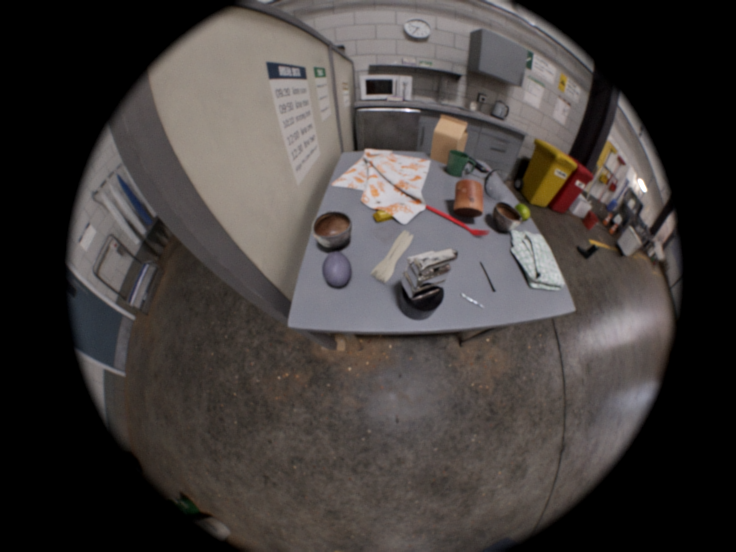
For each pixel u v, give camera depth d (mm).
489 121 1054
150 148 54
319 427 730
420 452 640
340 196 538
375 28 598
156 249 1434
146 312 985
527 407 677
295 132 413
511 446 554
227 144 189
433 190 550
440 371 886
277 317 437
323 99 566
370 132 1314
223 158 191
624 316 765
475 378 842
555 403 627
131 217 760
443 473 543
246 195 275
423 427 722
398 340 996
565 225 1592
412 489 500
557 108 818
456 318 322
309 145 533
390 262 393
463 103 1305
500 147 1282
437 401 796
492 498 338
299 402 803
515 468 443
